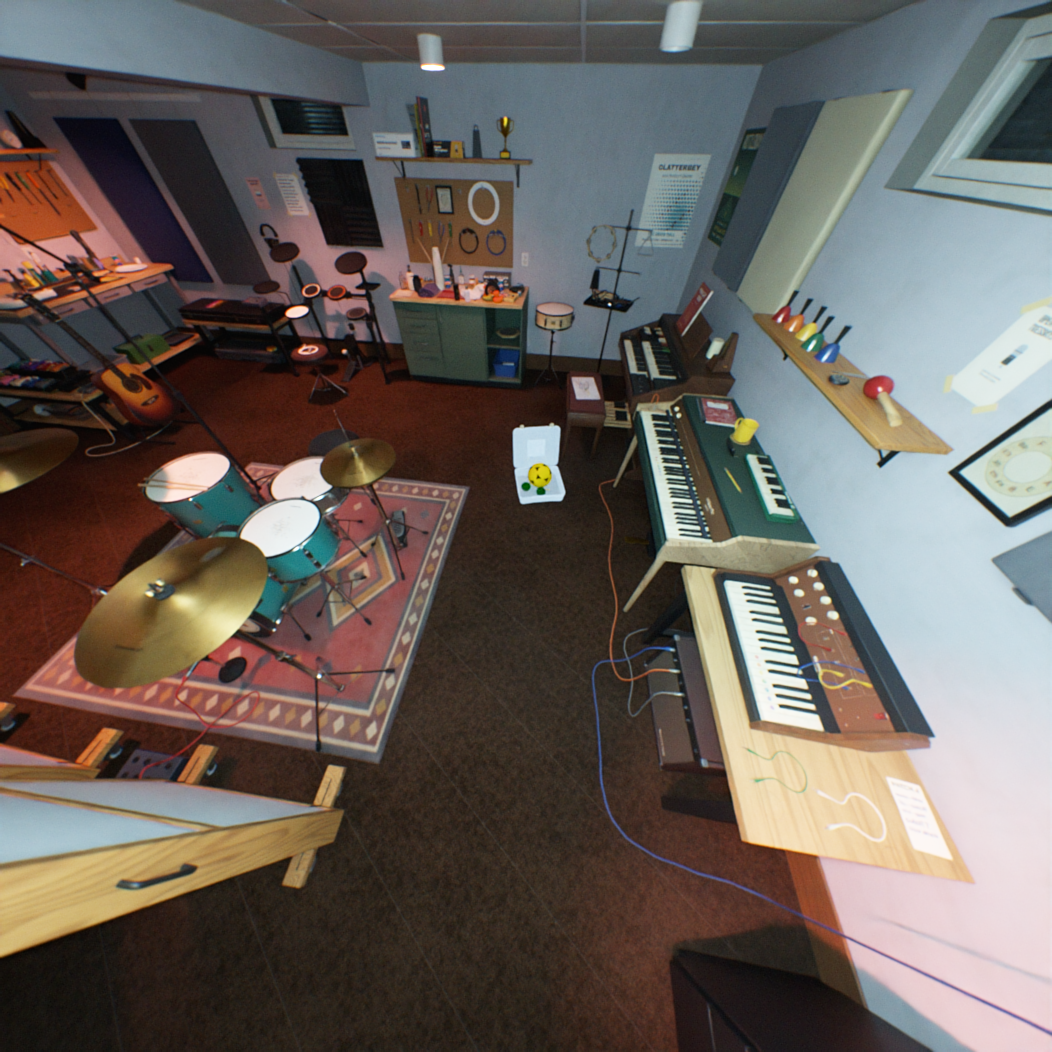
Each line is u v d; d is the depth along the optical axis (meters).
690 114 2.380
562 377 3.864
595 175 2.680
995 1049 0.727
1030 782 0.720
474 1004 1.074
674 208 2.762
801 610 1.094
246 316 3.559
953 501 0.911
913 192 1.129
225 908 1.198
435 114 2.548
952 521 0.908
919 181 1.193
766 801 0.852
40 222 3.029
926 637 0.937
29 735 1.527
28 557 1.435
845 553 1.211
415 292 3.147
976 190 1.019
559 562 2.190
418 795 1.410
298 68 1.891
